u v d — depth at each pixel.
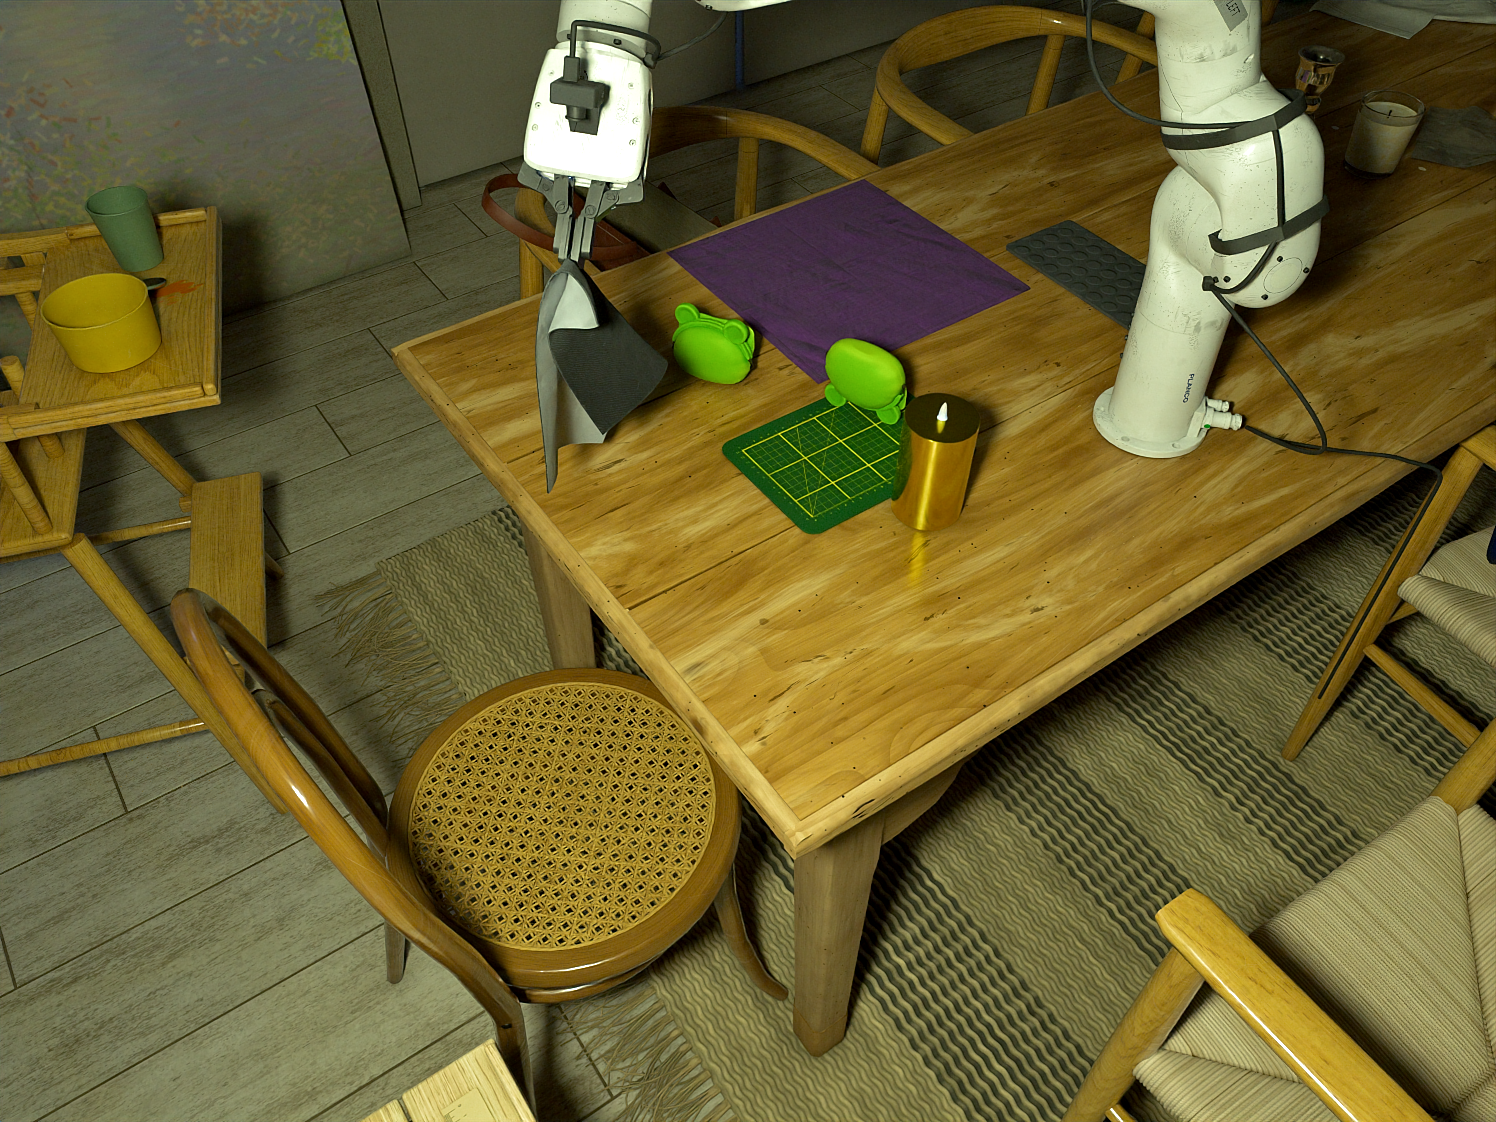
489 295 2.907
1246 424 1.370
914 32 2.226
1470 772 1.331
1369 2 2.164
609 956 1.241
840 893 1.287
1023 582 1.200
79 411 1.384
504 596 2.211
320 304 2.881
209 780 1.941
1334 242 1.638
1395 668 1.701
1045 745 1.977
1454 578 1.633
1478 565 1.652
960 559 1.222
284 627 2.169
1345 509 1.296
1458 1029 1.228
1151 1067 1.170
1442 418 1.376
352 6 2.799
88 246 1.650
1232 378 1.429
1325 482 1.301
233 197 2.723
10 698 2.060
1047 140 1.844
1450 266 1.595
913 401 1.198
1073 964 1.715
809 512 1.267
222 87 2.601
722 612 1.174
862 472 1.311
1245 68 1.025
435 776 1.400
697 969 1.710
